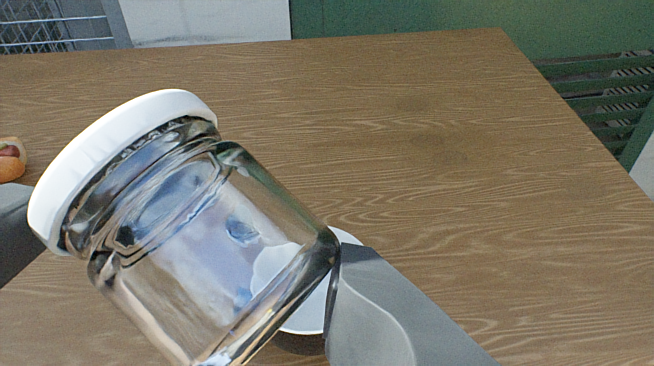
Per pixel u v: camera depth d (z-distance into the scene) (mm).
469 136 688
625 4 1143
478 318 468
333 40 923
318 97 771
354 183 616
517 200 589
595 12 1145
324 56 875
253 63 858
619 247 532
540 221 563
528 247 534
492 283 498
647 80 1320
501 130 698
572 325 461
